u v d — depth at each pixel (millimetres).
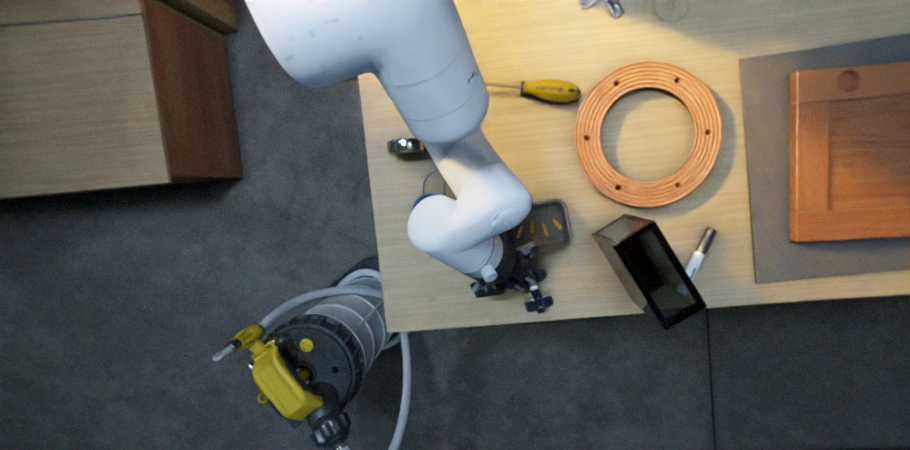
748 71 754
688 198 782
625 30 764
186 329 1787
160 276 1774
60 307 1806
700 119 751
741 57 758
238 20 1673
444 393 1753
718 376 1691
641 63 749
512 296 813
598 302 806
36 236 1786
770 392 1686
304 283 1745
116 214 1761
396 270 820
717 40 757
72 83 1315
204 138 1508
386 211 812
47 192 1347
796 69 750
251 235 1740
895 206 746
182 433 1825
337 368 1118
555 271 805
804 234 754
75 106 1321
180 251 1761
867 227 747
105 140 1325
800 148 742
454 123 385
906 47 739
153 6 1337
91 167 1334
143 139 1319
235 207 1734
